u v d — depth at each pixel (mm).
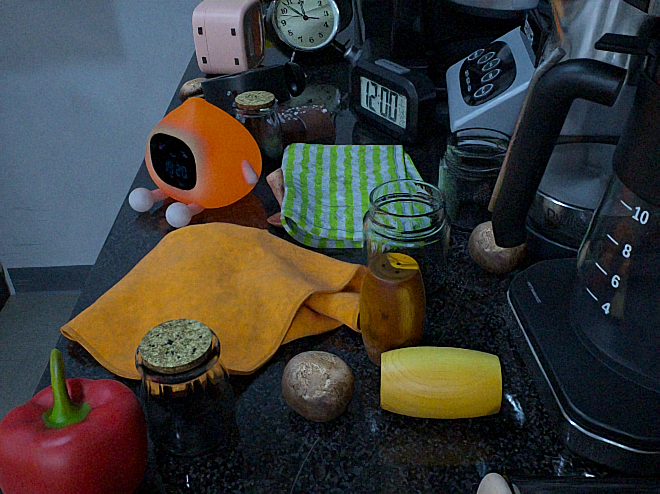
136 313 536
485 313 539
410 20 893
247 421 452
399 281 445
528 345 469
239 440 439
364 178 704
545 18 674
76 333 510
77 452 350
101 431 362
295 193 641
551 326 468
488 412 429
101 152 1839
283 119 811
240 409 461
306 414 441
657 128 362
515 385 472
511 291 506
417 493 401
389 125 816
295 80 912
